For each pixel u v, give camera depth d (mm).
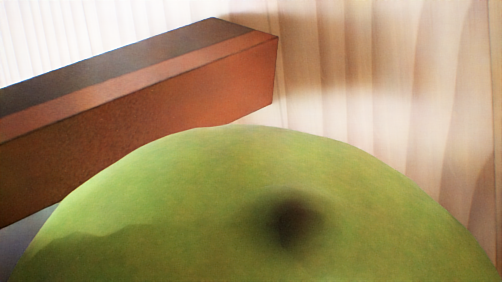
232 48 180
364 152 123
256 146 115
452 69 180
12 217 147
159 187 109
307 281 100
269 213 103
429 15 177
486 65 177
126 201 109
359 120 193
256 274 101
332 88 192
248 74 184
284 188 107
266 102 193
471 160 187
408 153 192
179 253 102
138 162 116
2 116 147
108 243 105
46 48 218
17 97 154
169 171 111
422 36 180
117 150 161
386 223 108
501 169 186
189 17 199
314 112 196
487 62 177
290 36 191
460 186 190
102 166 160
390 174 119
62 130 149
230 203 106
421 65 182
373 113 191
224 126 123
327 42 188
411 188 118
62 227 112
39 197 150
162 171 111
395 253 106
